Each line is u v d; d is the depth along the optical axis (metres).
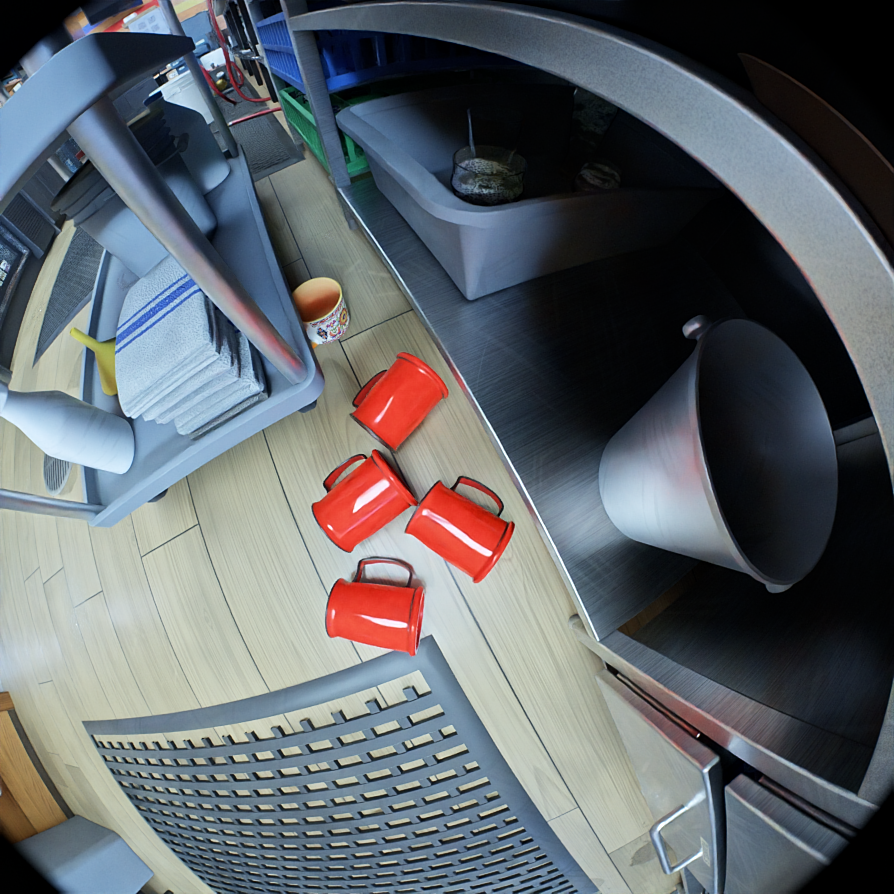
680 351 0.383
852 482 0.191
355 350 0.528
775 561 0.164
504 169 0.309
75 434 0.252
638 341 0.387
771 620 0.174
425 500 0.390
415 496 0.474
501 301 0.404
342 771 0.370
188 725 0.382
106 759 0.338
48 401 0.216
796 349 0.413
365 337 0.533
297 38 0.175
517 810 0.340
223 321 0.288
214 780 0.356
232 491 0.485
